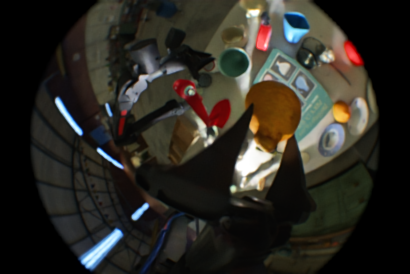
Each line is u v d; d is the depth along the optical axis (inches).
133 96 6.18
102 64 48.70
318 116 4.60
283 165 2.72
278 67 5.75
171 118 84.22
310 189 22.62
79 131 50.82
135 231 139.27
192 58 6.14
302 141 8.09
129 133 11.34
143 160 340.16
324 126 4.53
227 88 12.70
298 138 7.85
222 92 13.61
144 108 131.26
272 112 2.17
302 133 7.18
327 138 4.35
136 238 103.48
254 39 5.48
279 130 2.25
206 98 16.17
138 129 12.32
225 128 16.93
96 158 149.36
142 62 4.12
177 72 51.18
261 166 15.26
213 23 18.42
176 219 6.37
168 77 59.01
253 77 9.30
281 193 2.21
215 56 10.41
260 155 14.49
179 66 6.70
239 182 21.76
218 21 16.60
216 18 15.40
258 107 2.53
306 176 25.94
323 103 3.41
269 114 2.26
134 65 3.93
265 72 7.22
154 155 265.48
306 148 7.79
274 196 2.49
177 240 3.49
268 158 13.56
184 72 48.01
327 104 2.95
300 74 4.25
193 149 27.78
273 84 2.09
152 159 256.04
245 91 11.21
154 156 263.92
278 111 2.03
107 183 160.64
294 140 2.44
